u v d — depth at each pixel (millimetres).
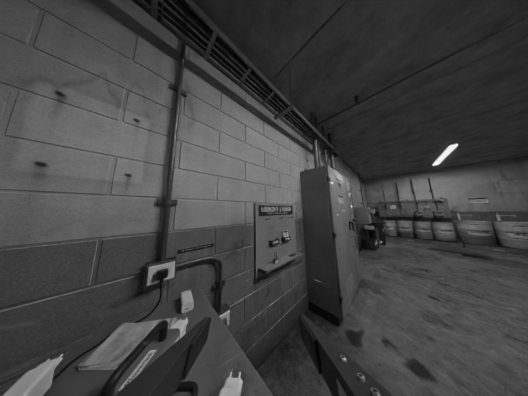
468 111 1597
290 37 893
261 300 872
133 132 523
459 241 3351
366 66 1080
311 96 1359
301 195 1438
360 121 1754
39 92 387
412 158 3065
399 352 869
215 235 710
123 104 516
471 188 3469
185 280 584
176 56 680
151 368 55
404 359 828
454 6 765
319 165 1551
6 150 342
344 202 1525
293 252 1165
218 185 756
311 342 77
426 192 4027
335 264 1128
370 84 1236
